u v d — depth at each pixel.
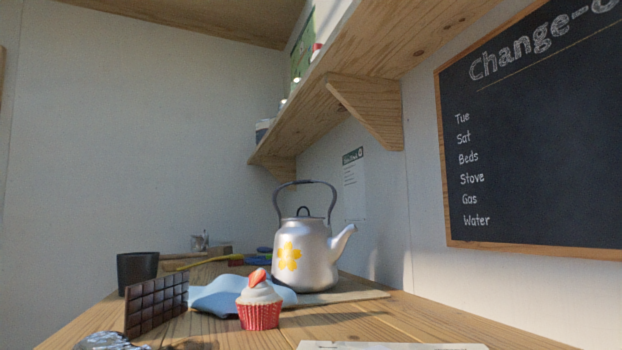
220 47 1.819
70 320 1.457
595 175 0.363
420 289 0.667
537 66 0.429
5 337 1.383
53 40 1.583
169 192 1.645
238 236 1.714
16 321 1.401
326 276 0.680
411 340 0.415
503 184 0.475
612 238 0.347
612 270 0.354
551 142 0.410
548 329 0.418
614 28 0.348
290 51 1.749
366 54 0.634
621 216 0.339
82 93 1.590
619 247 0.341
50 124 1.534
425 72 0.663
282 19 1.760
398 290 0.718
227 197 1.724
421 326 0.470
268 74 1.880
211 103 1.764
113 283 1.523
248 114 1.815
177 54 1.746
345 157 1.035
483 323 0.477
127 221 1.573
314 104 0.894
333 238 0.701
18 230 1.445
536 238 0.426
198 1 1.662
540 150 0.423
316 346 0.401
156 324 0.491
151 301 0.481
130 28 1.694
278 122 1.045
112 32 1.666
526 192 0.440
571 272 0.393
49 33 1.582
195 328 0.486
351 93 0.708
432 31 0.562
